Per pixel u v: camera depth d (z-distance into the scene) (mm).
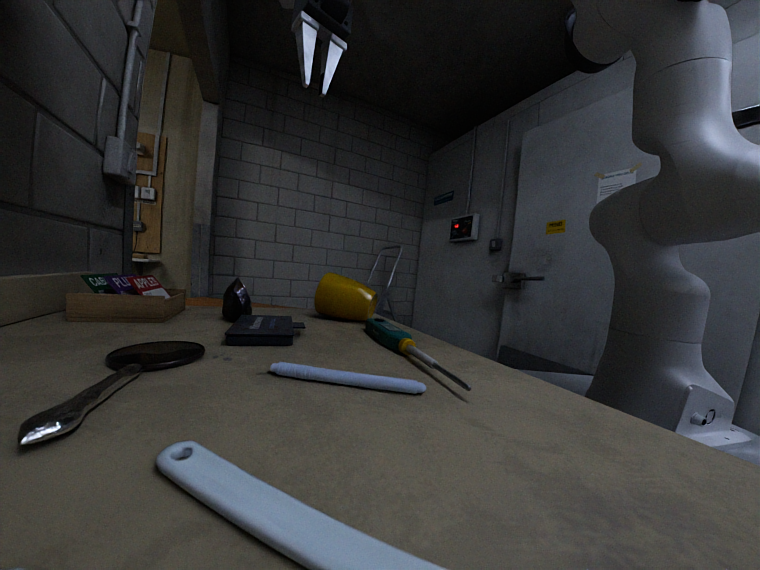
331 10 305
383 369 247
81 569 58
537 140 1368
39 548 60
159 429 125
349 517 89
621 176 1008
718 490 101
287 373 204
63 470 88
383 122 2227
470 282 1921
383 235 2375
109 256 495
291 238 2026
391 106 2163
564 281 1236
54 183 323
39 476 83
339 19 318
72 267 383
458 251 2048
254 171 1844
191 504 86
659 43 277
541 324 1338
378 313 1912
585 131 1136
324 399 178
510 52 1459
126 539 69
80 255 402
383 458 123
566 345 1215
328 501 96
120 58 434
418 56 1593
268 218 1932
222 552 71
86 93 359
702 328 280
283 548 71
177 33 1344
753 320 657
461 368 268
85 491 82
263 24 1409
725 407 283
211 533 77
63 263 360
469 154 1956
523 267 1448
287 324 336
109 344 234
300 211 2028
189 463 98
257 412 153
